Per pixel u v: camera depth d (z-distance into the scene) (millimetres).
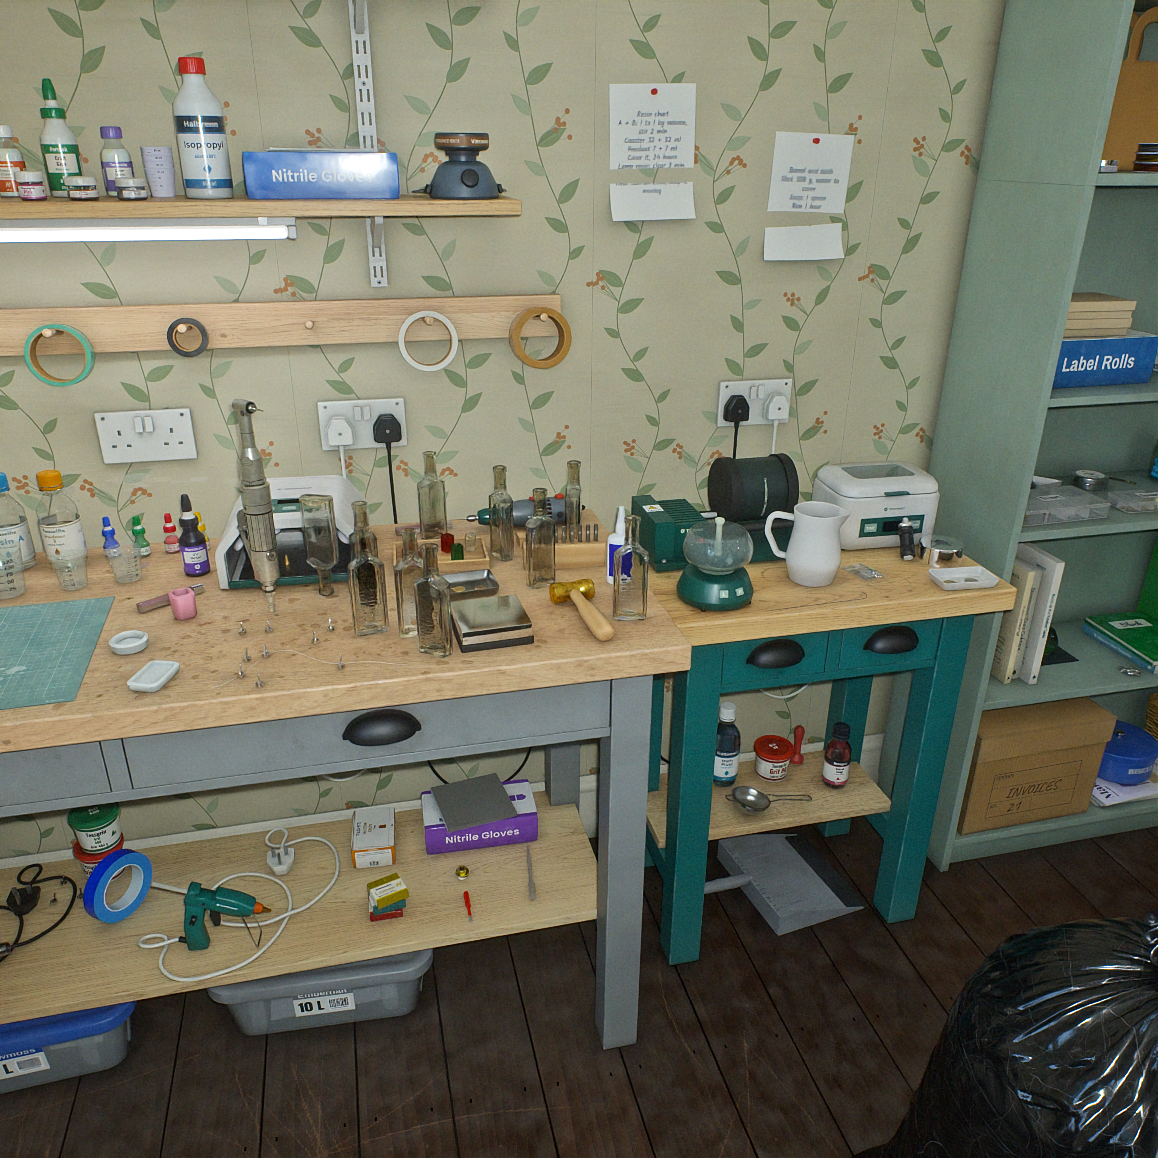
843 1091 1574
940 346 1870
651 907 1949
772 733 2169
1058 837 2128
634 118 1563
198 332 1521
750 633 1491
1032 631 1922
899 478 1707
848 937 1880
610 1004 1597
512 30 1470
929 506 1709
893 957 1835
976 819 2029
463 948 1846
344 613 1371
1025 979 1155
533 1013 1710
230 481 1646
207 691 1174
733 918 1924
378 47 1436
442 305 1595
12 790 1188
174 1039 1654
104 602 1393
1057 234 1548
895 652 1598
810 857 2082
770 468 1658
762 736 2036
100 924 1627
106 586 1447
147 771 1222
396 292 1585
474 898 1690
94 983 1513
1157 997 1061
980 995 1182
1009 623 1916
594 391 1738
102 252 1459
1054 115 1530
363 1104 1546
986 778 1984
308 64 1423
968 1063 1159
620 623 1349
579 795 1934
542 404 1724
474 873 1748
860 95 1636
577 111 1539
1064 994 1104
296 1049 1638
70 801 1213
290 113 1444
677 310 1713
